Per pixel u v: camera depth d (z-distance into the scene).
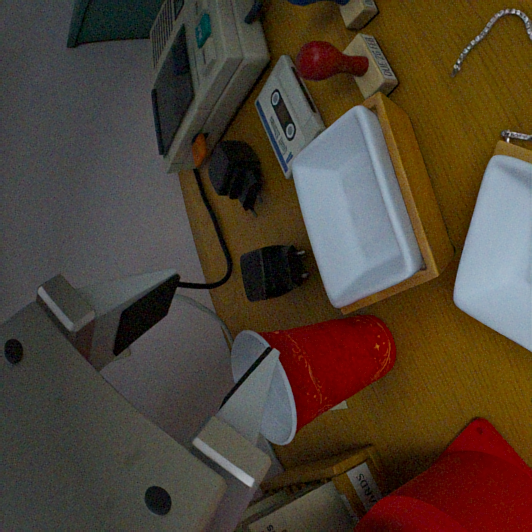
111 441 0.076
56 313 0.087
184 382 0.508
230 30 0.363
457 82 0.304
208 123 0.430
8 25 0.295
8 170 0.349
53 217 0.410
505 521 0.296
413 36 0.314
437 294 0.350
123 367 0.450
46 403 0.067
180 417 0.489
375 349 0.364
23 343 0.069
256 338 0.324
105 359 0.117
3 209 0.341
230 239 0.502
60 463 0.062
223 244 0.505
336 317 0.418
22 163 0.370
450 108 0.311
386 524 0.321
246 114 0.443
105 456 0.072
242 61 0.374
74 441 0.068
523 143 0.289
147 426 0.086
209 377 0.537
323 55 0.276
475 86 0.297
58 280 0.092
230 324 0.541
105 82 0.497
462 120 0.308
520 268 0.283
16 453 0.053
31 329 0.073
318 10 0.360
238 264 0.501
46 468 0.058
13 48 0.326
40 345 0.073
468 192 0.318
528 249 0.278
